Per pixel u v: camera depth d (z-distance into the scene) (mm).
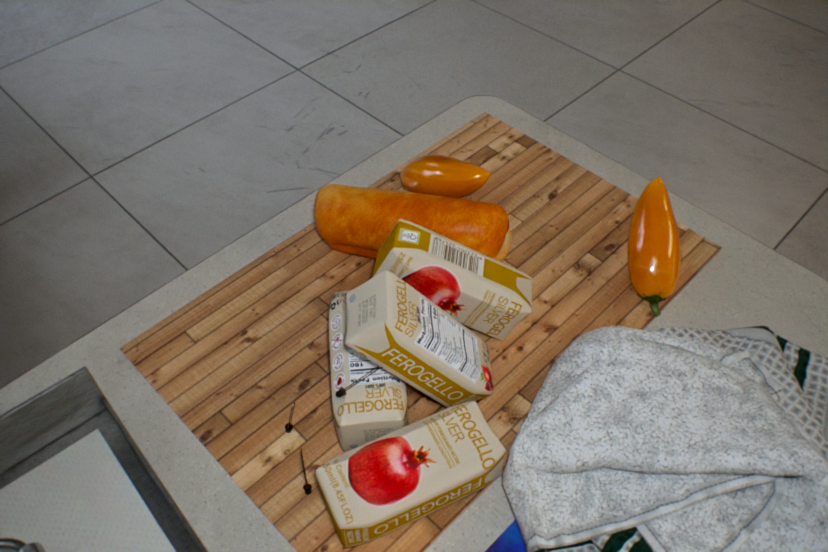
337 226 525
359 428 429
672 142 1831
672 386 423
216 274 555
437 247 471
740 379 431
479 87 1994
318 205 532
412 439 412
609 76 2032
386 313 398
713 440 398
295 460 449
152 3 2327
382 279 417
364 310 413
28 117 1919
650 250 513
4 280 1529
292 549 413
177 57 2107
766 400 421
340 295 487
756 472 384
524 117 686
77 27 2232
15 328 1443
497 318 484
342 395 431
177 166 1777
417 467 400
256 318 524
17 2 2349
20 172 1767
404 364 419
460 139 661
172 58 2104
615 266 556
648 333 482
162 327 519
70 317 1462
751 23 2233
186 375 491
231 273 555
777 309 529
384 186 618
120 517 420
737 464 382
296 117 1906
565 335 512
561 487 419
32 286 1518
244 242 577
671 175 1746
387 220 508
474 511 428
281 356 501
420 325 411
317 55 2107
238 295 538
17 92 1998
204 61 2091
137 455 449
